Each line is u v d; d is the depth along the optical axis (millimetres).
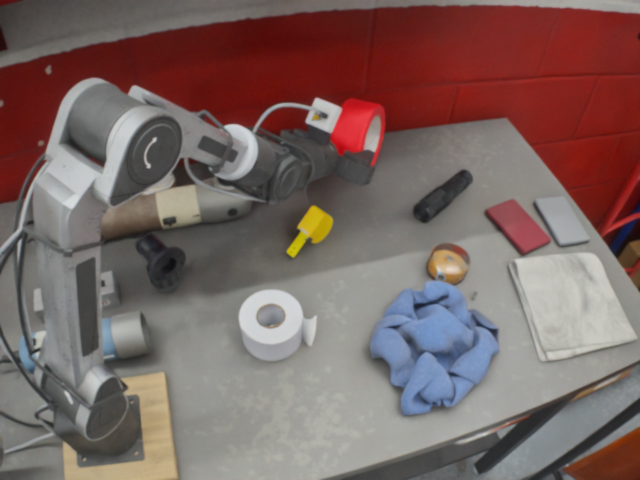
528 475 1411
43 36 646
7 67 658
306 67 842
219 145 468
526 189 923
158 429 585
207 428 608
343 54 842
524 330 722
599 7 896
